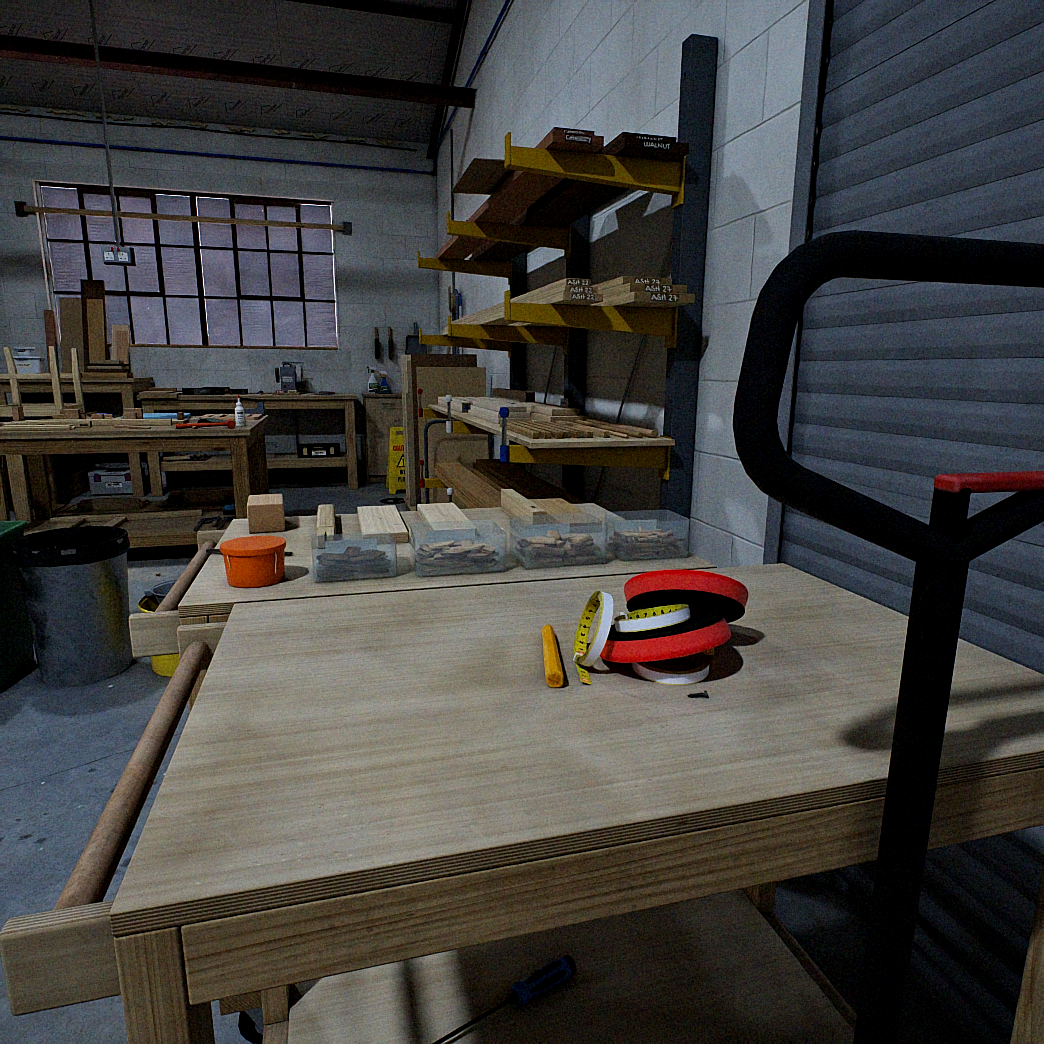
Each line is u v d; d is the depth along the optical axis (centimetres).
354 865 47.2
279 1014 107.8
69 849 170.0
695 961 117.8
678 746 62.5
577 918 52.6
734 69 197.6
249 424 437.5
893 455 141.0
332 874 46.4
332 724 65.9
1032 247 46.2
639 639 73.8
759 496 196.1
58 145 620.2
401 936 48.8
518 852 49.9
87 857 53.1
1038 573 112.0
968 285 122.7
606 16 281.5
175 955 44.6
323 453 678.5
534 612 96.8
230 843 49.3
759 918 127.2
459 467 417.4
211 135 649.5
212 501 495.8
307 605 98.8
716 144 208.4
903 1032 124.7
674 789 56.1
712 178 211.5
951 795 60.6
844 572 155.1
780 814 55.9
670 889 54.4
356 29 551.7
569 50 324.1
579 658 77.7
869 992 58.1
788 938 125.1
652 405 258.5
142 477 630.1
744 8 191.6
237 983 46.2
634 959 118.1
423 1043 103.1
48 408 441.2
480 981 113.6
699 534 229.6
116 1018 126.1
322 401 656.0
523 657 81.6
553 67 346.9
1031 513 50.6
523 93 399.1
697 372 224.1
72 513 460.4
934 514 50.8
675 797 55.0
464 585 109.1
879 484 145.0
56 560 243.3
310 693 72.1
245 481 412.0
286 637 87.0
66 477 620.9
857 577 151.3
